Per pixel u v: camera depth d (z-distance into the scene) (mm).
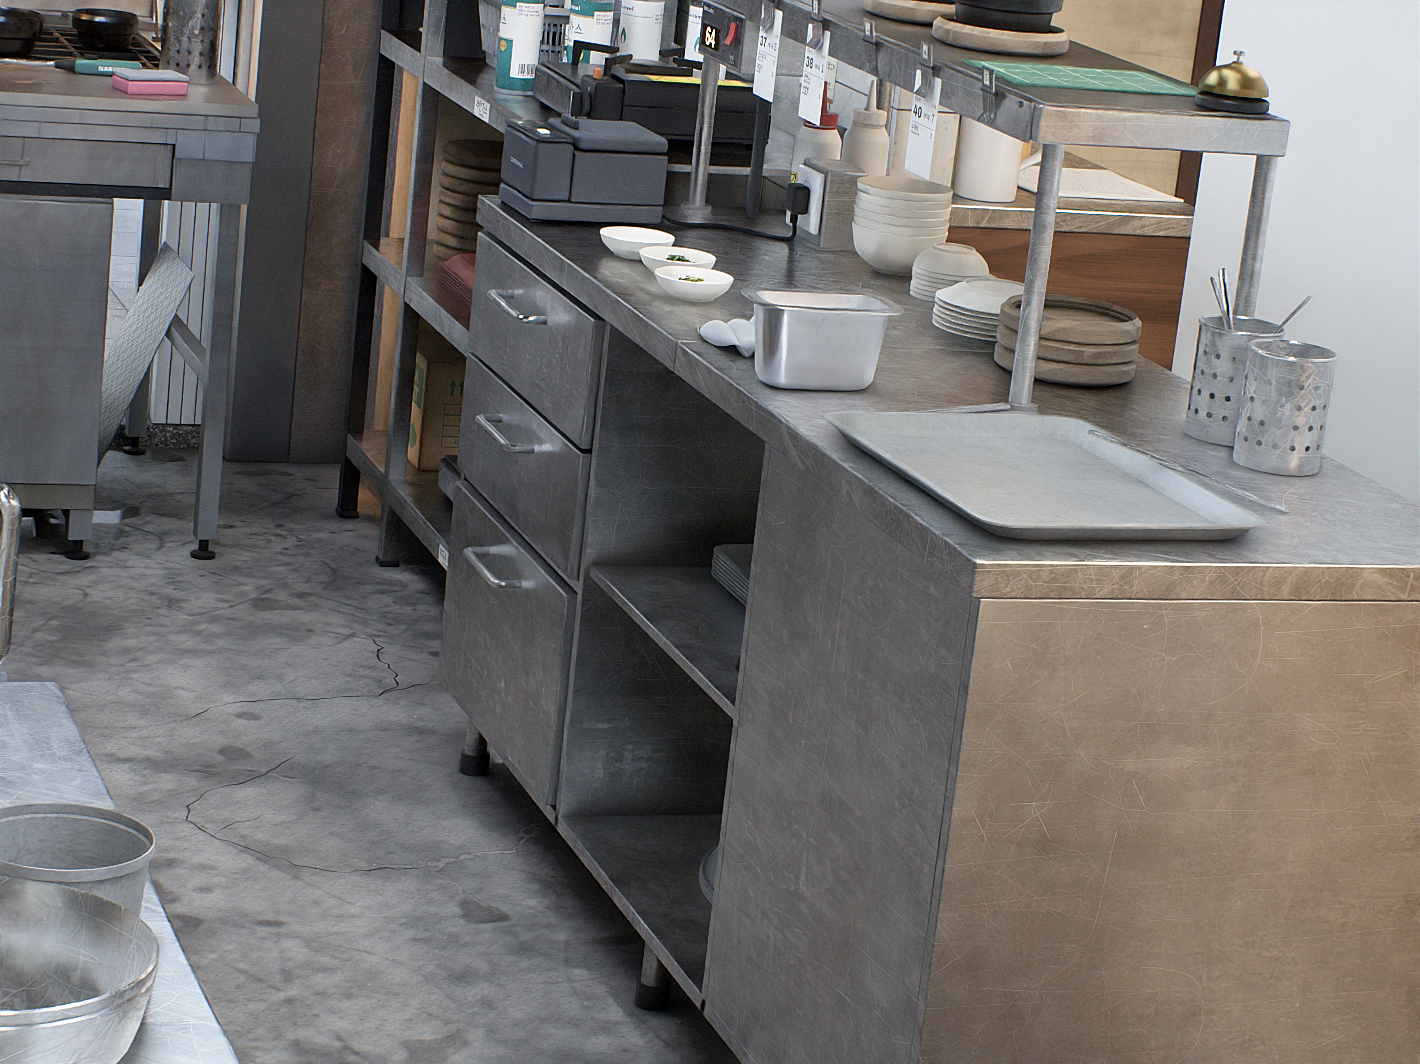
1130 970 3482
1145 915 3470
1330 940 3552
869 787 3557
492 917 4562
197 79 5943
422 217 5933
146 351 6318
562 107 5285
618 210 4781
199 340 6684
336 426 6717
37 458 5837
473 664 4892
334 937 4438
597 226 4767
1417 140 4108
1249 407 3769
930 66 4090
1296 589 3415
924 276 4503
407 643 5675
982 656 3325
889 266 4638
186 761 5015
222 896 4531
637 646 4520
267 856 4684
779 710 3801
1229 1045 3548
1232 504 3518
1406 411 4122
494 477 4805
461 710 5373
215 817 4808
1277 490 3694
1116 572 3343
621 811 4580
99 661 5413
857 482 3566
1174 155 6804
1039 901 3424
